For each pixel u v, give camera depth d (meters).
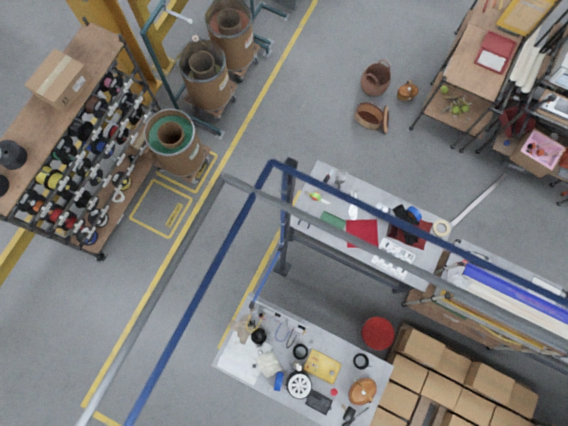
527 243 4.434
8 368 4.101
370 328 3.941
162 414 4.020
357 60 4.907
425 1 5.098
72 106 2.975
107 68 3.063
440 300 3.420
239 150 4.638
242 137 4.673
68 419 4.002
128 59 4.316
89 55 3.068
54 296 4.259
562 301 1.416
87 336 4.175
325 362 3.328
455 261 3.494
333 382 3.281
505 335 3.363
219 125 4.703
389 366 3.329
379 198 3.642
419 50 4.945
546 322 3.102
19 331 4.179
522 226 4.475
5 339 4.161
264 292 4.289
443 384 3.838
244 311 3.413
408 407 3.790
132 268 4.331
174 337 1.375
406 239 3.506
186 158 3.966
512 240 4.440
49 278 4.300
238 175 4.572
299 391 3.120
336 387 3.289
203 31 4.973
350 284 4.317
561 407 4.073
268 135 4.682
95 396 1.332
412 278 3.488
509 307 3.124
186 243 1.447
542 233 4.460
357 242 1.453
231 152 4.631
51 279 4.298
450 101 4.357
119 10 3.697
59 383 4.074
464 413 3.784
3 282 3.959
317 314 4.245
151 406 4.035
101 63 3.054
